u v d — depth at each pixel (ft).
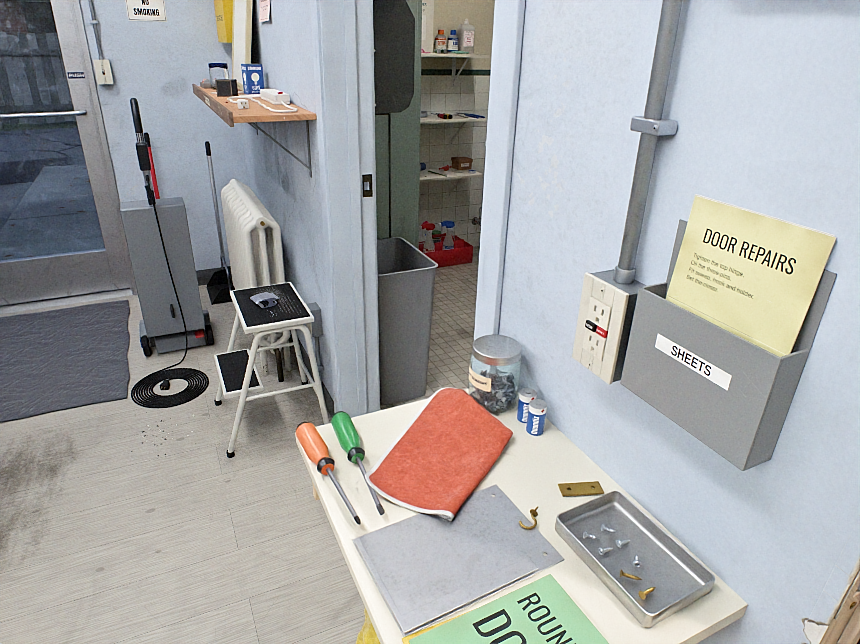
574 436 2.673
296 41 5.978
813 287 1.514
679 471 2.105
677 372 1.862
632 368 2.051
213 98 6.579
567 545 2.130
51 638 4.617
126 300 10.567
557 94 2.367
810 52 1.438
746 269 1.686
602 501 2.284
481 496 2.345
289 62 6.401
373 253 6.245
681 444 2.075
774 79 1.536
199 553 5.464
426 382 7.959
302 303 6.845
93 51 9.063
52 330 9.456
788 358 1.537
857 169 1.388
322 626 4.813
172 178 10.351
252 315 6.496
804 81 1.465
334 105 5.422
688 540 2.120
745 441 1.666
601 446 2.502
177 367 8.538
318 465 2.412
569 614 1.853
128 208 7.673
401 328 7.314
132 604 4.937
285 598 5.048
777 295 1.606
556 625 1.816
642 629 1.821
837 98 1.400
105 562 5.327
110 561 5.340
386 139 7.750
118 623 4.768
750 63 1.590
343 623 4.845
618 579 1.987
